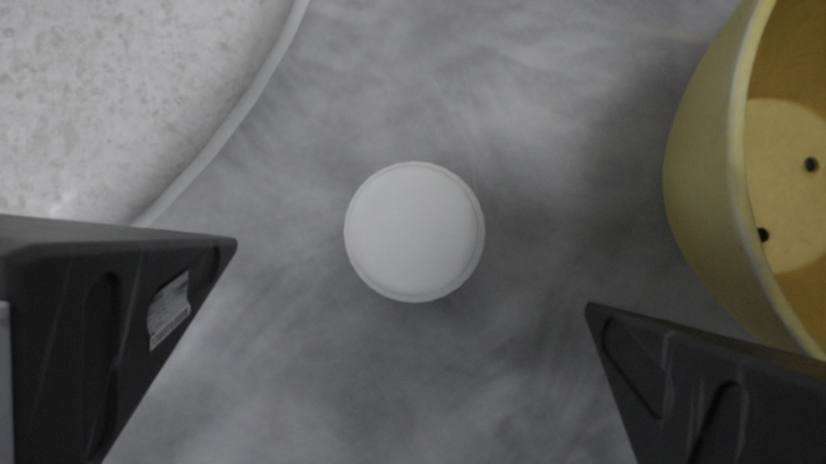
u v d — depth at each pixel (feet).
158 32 0.440
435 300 0.484
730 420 0.193
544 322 0.480
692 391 0.214
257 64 0.471
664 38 0.478
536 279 0.481
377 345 0.485
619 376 0.278
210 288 0.293
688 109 0.310
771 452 0.168
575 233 0.480
